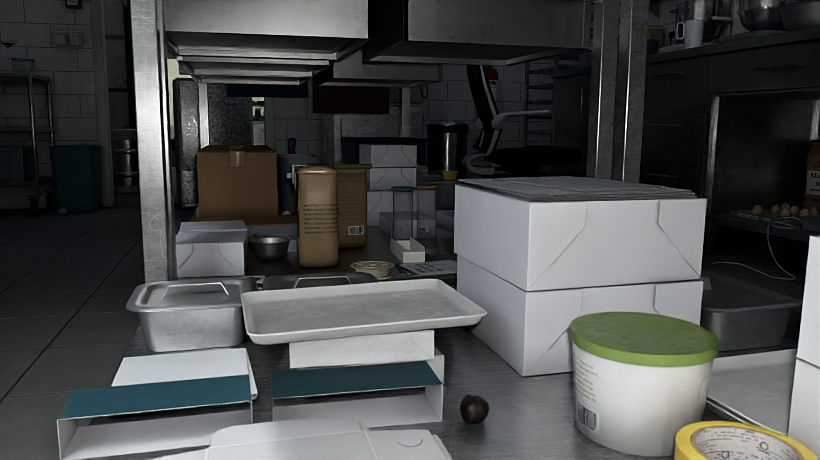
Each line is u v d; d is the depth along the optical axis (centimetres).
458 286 101.4
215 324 87.5
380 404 70.7
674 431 59.0
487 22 138.3
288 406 70.0
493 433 64.3
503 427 65.6
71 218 378.4
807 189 279.9
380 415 68.0
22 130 376.2
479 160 498.1
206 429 64.4
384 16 150.1
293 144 255.2
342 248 161.8
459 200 97.9
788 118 283.9
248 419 66.7
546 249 77.0
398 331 73.0
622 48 126.0
